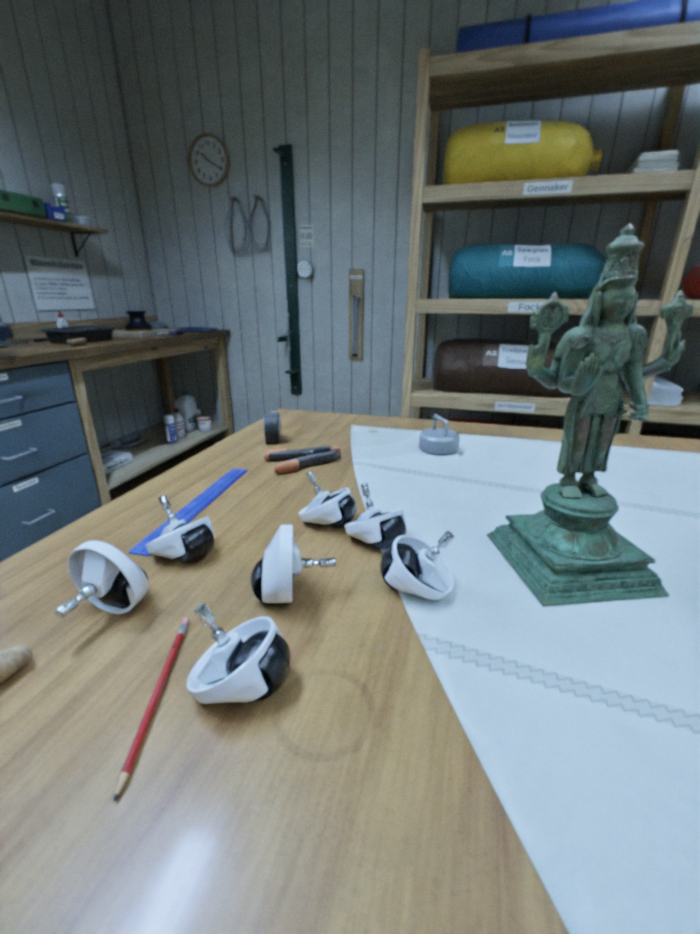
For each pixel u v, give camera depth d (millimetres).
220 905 241
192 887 249
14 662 381
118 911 239
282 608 473
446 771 310
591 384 436
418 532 627
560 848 267
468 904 242
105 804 289
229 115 2683
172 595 493
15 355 1724
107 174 2776
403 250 2696
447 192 2021
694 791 298
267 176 2752
